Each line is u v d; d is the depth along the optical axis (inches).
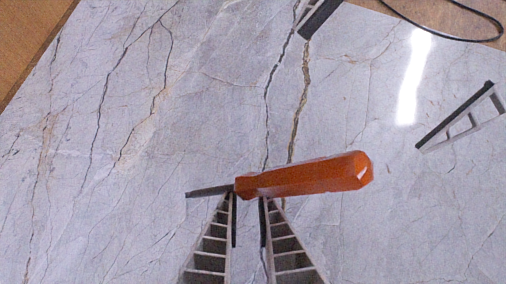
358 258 13.95
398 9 18.51
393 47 17.59
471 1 18.88
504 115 4.63
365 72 17.02
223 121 15.85
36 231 13.89
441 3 18.76
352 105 16.36
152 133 15.52
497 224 14.62
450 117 4.94
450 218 14.64
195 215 14.32
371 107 16.35
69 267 13.46
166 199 14.51
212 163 15.13
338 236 14.22
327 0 5.77
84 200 14.38
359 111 16.26
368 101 16.46
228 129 15.72
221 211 6.47
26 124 15.47
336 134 15.81
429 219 14.60
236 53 17.15
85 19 17.56
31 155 14.98
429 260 14.02
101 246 13.77
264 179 5.96
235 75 16.71
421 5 18.66
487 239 14.39
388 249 14.11
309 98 16.41
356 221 14.46
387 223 14.48
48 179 14.64
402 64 17.25
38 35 16.60
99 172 14.82
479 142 15.91
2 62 15.20
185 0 18.19
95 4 17.91
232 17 17.91
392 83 16.85
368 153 15.54
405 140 15.82
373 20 18.15
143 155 15.15
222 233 6.14
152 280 13.40
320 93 16.52
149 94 16.20
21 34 15.65
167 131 15.58
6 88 15.88
